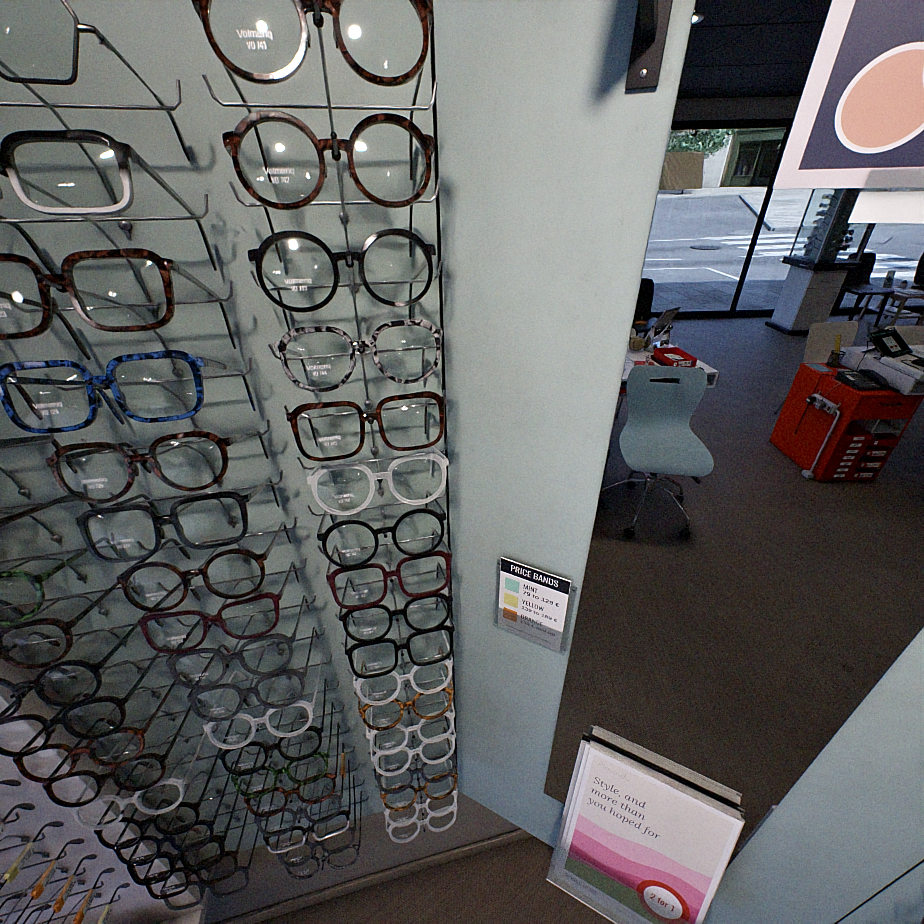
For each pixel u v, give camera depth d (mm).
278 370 481
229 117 368
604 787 716
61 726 642
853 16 265
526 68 353
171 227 397
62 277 288
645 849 707
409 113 370
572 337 436
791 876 673
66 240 385
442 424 404
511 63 356
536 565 607
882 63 268
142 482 511
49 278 287
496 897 1338
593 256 394
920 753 481
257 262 307
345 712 825
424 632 536
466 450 566
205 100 360
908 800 516
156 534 393
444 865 1399
